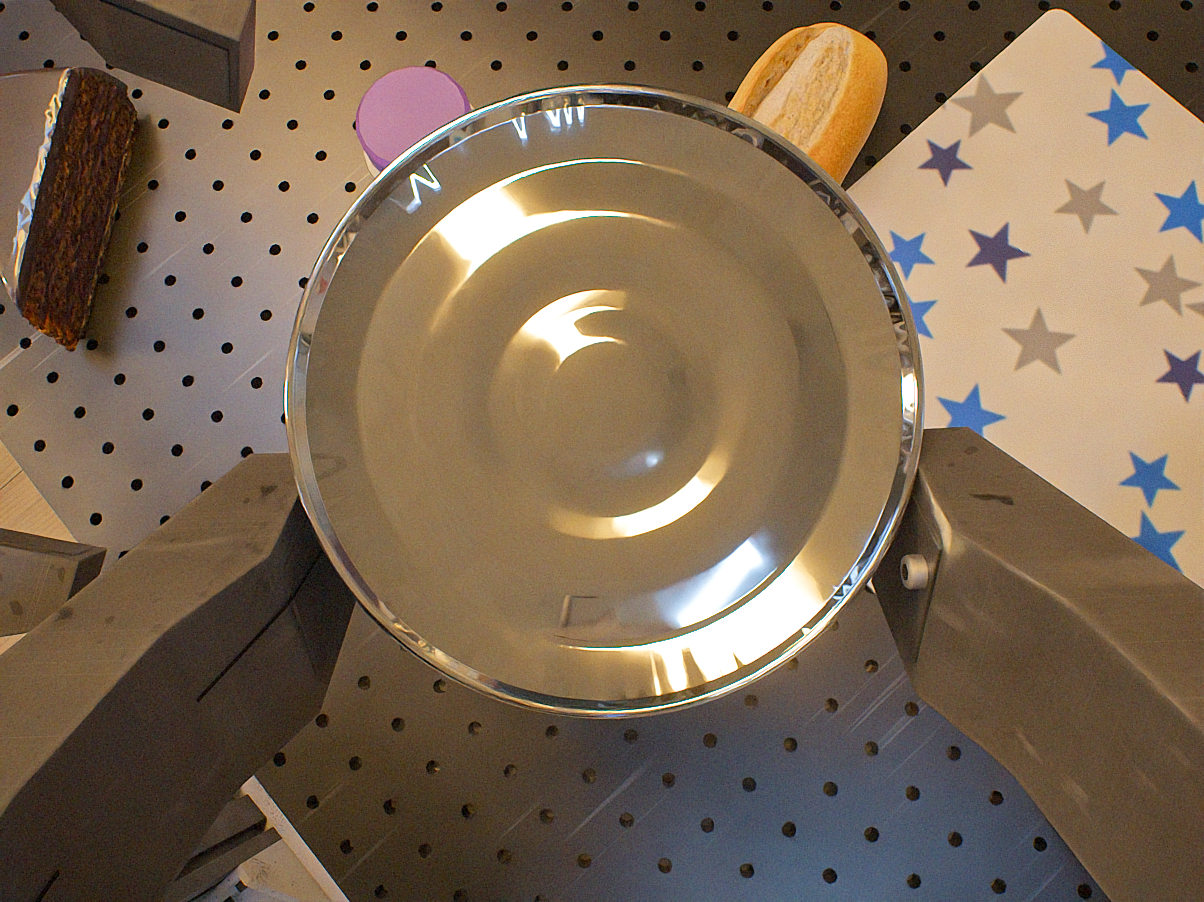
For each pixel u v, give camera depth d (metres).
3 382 0.446
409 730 0.401
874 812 0.383
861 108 0.404
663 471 0.105
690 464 0.106
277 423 0.434
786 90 0.400
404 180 0.105
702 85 0.457
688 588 0.104
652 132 0.107
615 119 0.107
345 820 0.395
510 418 0.106
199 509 0.100
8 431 0.441
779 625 0.103
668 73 0.460
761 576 0.104
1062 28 0.448
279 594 0.095
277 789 0.399
